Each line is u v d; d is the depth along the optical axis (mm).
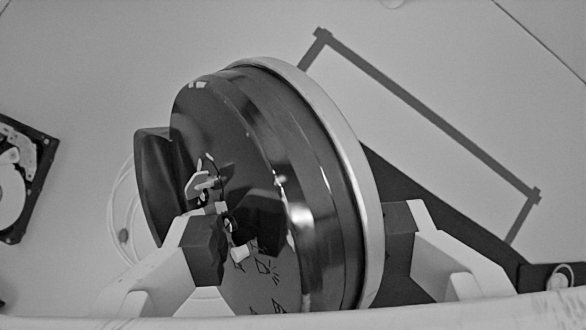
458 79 506
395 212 109
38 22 439
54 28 442
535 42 523
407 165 496
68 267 442
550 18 473
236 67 120
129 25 454
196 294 461
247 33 472
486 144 511
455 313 67
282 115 96
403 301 493
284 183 89
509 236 514
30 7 438
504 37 517
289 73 106
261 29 474
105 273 447
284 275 99
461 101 507
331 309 102
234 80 106
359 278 102
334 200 93
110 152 450
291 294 99
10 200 413
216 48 467
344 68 487
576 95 532
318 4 483
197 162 131
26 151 416
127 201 452
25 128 415
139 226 453
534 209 520
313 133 96
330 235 92
